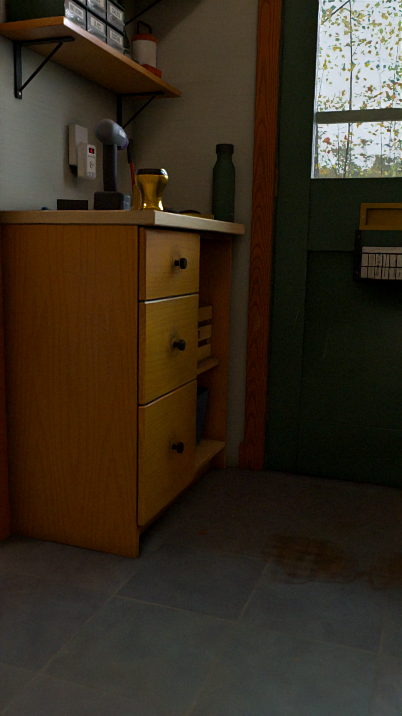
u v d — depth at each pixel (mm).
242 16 2163
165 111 2305
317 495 2147
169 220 1602
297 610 1454
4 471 1748
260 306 2274
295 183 2185
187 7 2222
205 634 1356
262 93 2161
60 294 1640
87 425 1670
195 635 1351
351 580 1593
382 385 2193
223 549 1744
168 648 1305
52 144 1875
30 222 1634
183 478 1915
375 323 2170
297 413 2303
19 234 1655
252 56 2171
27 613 1419
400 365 2163
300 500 2101
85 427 1673
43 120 1823
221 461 2386
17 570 1607
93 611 1433
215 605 1468
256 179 2212
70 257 1614
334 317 2215
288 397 2306
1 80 1637
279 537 1825
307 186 2173
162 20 2259
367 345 2190
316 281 2218
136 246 1547
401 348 2153
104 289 1594
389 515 1994
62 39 1626
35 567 1624
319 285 2216
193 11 2217
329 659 1280
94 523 1708
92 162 1977
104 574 1597
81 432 1680
